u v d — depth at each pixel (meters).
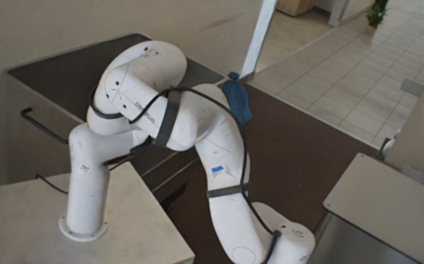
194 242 2.420
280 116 3.796
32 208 1.202
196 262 2.312
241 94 3.353
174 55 0.837
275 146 3.394
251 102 3.880
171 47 0.851
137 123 0.781
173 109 0.726
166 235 1.234
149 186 2.018
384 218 1.519
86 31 2.080
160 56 0.817
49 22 1.869
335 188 1.595
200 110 0.747
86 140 1.003
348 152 3.572
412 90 4.977
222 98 0.794
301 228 0.861
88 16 2.044
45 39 1.894
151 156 1.884
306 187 3.061
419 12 8.299
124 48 2.327
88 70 2.169
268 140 3.440
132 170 1.424
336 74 4.861
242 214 0.784
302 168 3.237
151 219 1.270
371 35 6.370
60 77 2.029
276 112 3.838
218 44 3.328
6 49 1.752
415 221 1.546
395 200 1.621
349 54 5.490
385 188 1.669
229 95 3.311
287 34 5.561
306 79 4.562
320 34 5.866
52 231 1.155
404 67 5.572
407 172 1.782
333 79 4.727
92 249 1.138
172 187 2.264
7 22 1.696
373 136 3.892
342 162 3.429
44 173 1.850
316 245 1.580
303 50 5.230
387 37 6.475
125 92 0.758
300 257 0.829
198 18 2.895
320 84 4.541
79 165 1.038
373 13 6.237
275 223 0.866
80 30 2.044
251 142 3.361
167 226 1.263
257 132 3.498
